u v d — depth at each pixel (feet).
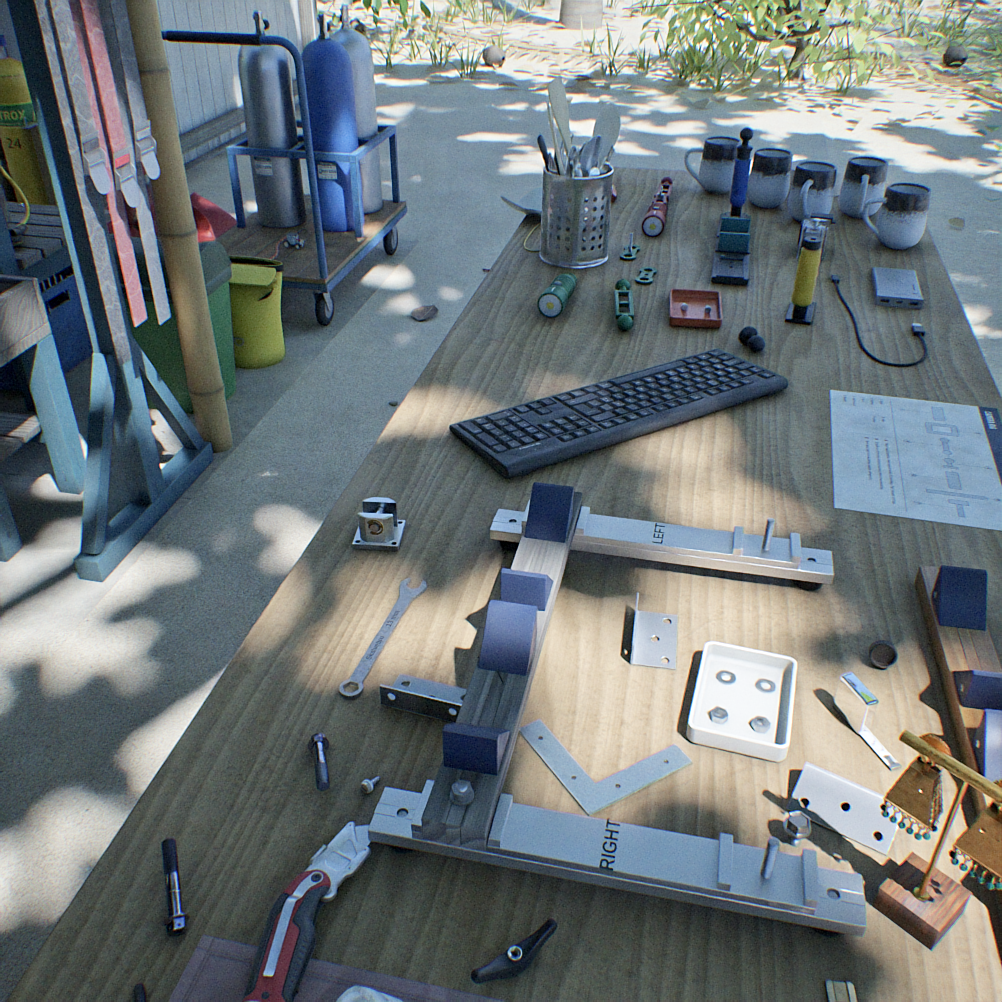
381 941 2.153
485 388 4.371
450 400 4.274
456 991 2.056
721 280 5.420
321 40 11.210
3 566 7.584
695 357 4.565
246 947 2.137
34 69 6.187
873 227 5.903
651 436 4.019
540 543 3.069
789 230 6.218
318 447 9.124
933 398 4.310
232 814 2.434
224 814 2.434
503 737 2.317
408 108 21.147
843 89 22.698
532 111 20.957
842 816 2.407
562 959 2.120
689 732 2.619
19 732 6.166
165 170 7.628
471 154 17.966
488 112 20.859
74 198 6.617
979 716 2.624
